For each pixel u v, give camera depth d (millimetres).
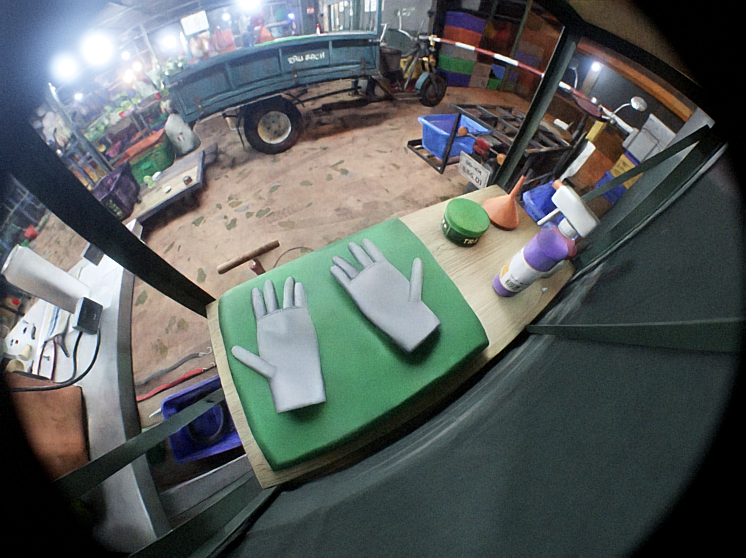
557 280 454
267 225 1385
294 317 297
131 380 188
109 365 169
